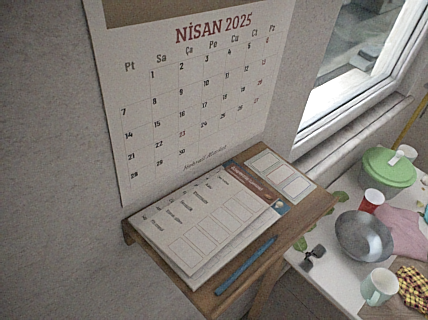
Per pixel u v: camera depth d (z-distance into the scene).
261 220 0.537
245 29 0.442
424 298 1.143
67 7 0.278
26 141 0.318
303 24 0.546
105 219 0.468
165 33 0.353
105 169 0.411
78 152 0.366
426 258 1.265
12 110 0.294
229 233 0.501
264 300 1.517
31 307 0.470
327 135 1.174
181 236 0.482
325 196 0.614
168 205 0.513
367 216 1.286
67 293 0.508
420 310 1.119
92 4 0.285
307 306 1.844
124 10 0.307
